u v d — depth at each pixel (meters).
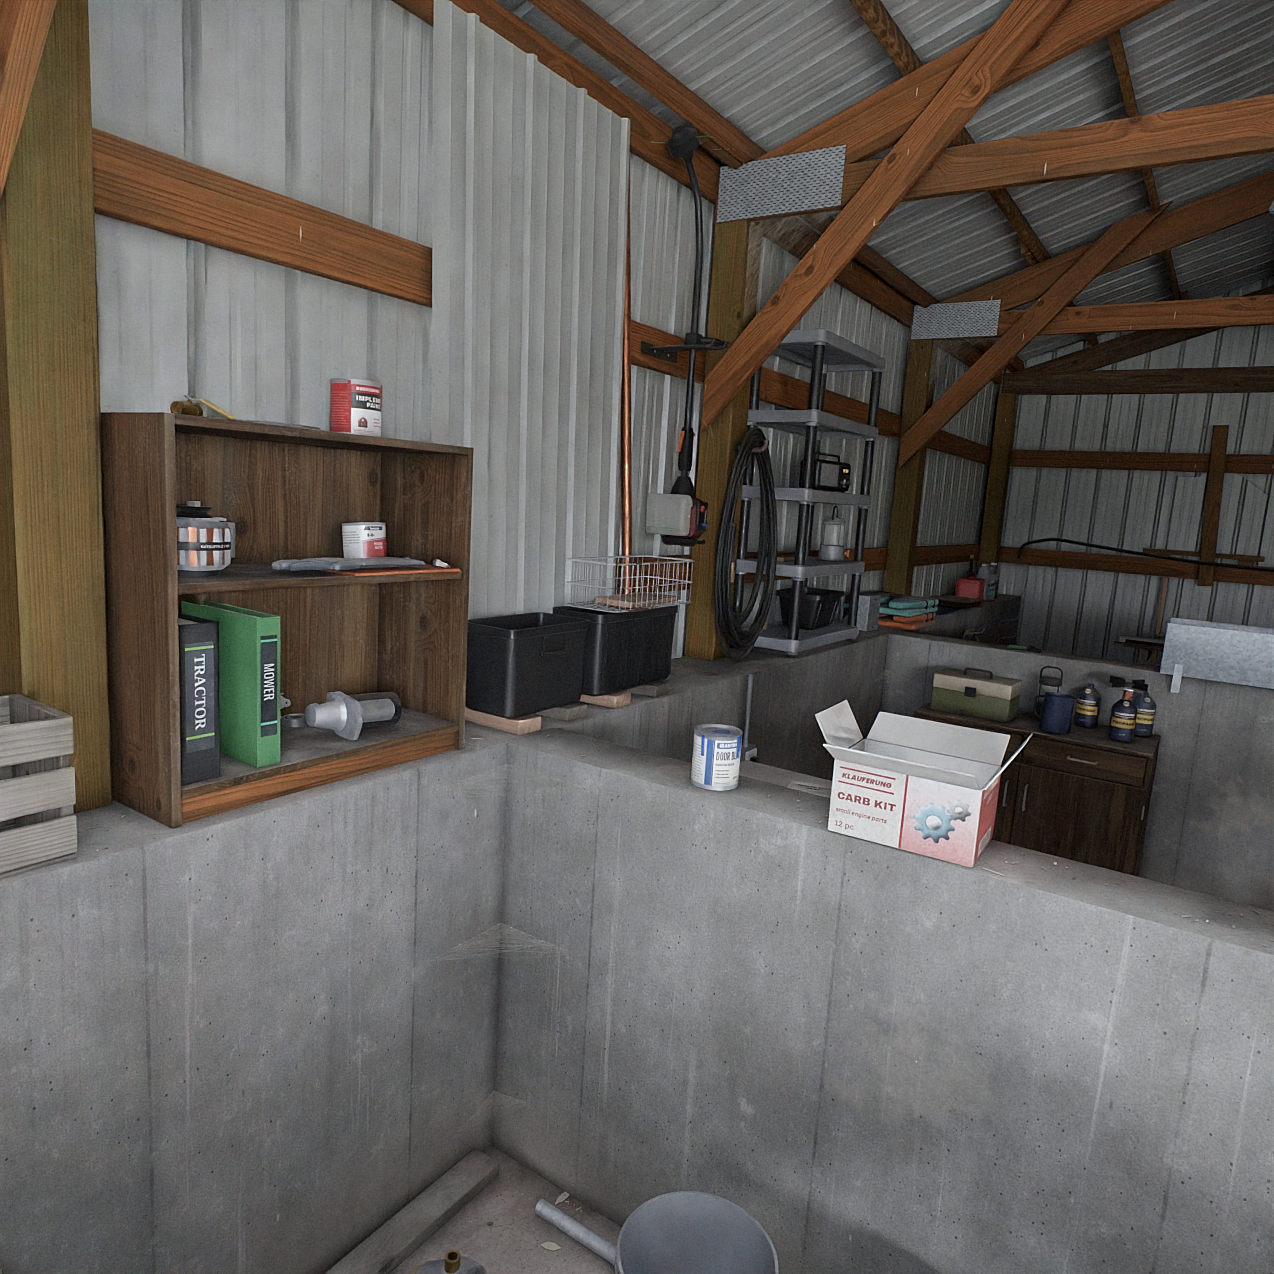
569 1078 2.214
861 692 4.435
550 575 2.766
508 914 2.284
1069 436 7.258
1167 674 3.965
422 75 2.214
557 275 2.643
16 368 1.426
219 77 1.801
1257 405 6.534
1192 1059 1.426
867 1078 1.753
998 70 2.723
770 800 1.909
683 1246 1.821
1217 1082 1.409
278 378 2.000
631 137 2.873
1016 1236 1.614
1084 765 3.785
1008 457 7.393
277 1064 1.776
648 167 3.034
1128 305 4.700
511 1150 2.359
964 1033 1.634
